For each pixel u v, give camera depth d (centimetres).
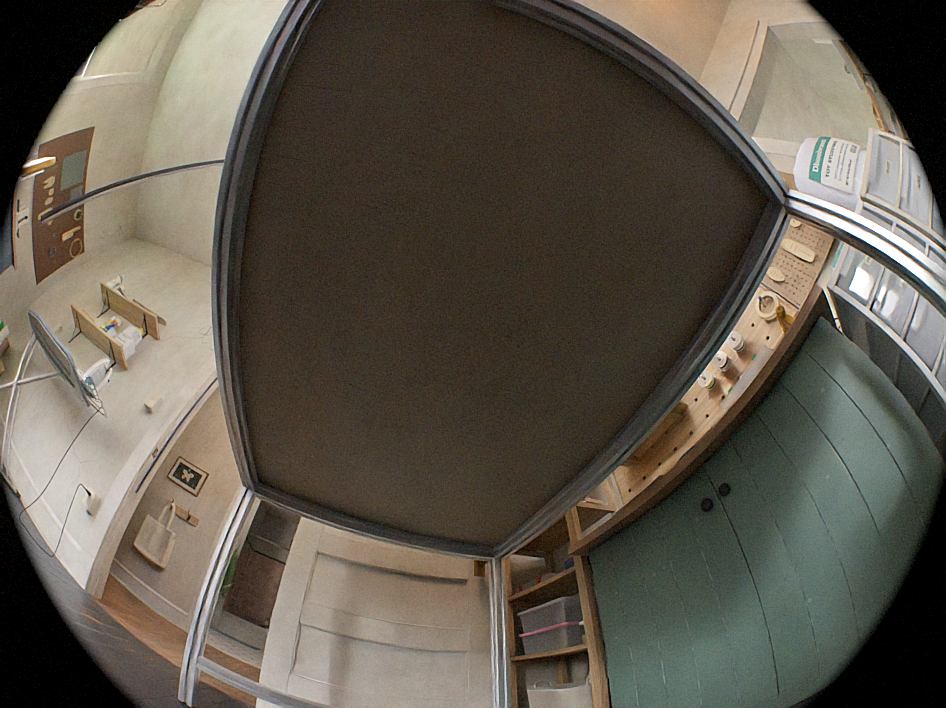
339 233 42.8
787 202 30.7
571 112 33.0
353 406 61.4
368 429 65.0
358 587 100.1
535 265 46.0
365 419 63.3
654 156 35.3
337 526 85.5
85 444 62.1
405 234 43.3
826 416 34.8
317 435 66.8
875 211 18.1
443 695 67.5
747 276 40.8
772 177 30.3
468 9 23.7
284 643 65.7
